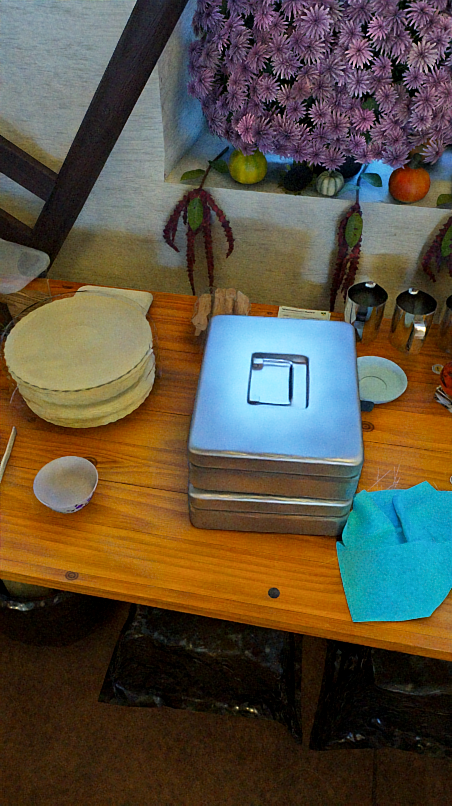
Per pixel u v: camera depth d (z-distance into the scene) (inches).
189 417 43.52
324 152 44.36
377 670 51.89
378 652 52.59
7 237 54.76
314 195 50.50
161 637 55.71
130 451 41.41
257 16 40.88
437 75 40.64
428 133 43.70
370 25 39.04
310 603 34.03
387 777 55.00
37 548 36.36
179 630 55.75
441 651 32.30
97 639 63.53
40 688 60.21
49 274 61.52
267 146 45.16
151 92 47.50
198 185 51.65
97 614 60.79
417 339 45.10
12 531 37.15
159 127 49.51
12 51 46.54
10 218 53.62
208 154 55.61
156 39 40.00
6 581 60.30
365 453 41.30
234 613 33.68
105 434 42.43
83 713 58.64
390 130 43.19
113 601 63.52
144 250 57.24
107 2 43.01
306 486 33.59
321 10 39.09
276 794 54.10
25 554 36.09
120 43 40.87
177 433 42.50
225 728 57.75
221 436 33.01
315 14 39.07
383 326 50.40
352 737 57.05
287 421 33.75
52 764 55.70
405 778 54.95
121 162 51.50
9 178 54.51
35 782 54.72
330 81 41.28
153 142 50.34
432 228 50.37
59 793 54.15
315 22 39.24
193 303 52.49
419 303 48.05
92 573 35.26
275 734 57.40
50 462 38.27
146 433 42.50
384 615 33.33
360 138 43.71
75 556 36.00
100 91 43.38
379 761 55.87
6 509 38.23
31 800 53.79
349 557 35.85
